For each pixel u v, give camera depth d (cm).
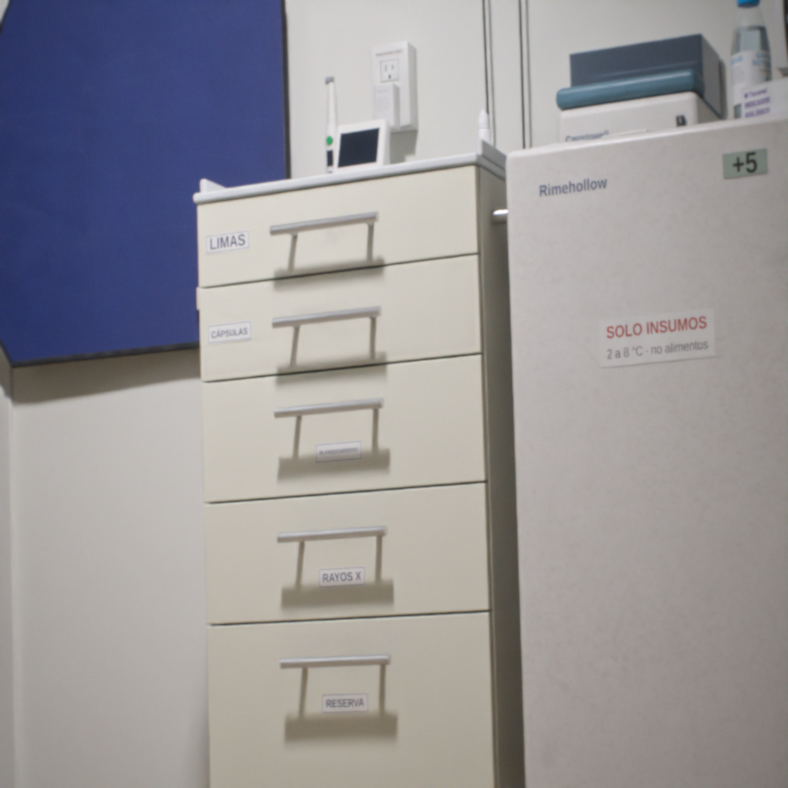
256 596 278.1
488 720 263.5
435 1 326.5
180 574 339.0
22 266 349.3
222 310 282.9
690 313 251.8
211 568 281.2
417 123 325.8
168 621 339.4
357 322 274.4
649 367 253.5
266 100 332.8
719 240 250.9
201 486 338.4
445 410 268.5
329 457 274.9
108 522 345.2
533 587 257.9
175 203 338.7
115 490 345.0
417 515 269.2
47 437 351.1
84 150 345.9
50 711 347.7
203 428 283.0
